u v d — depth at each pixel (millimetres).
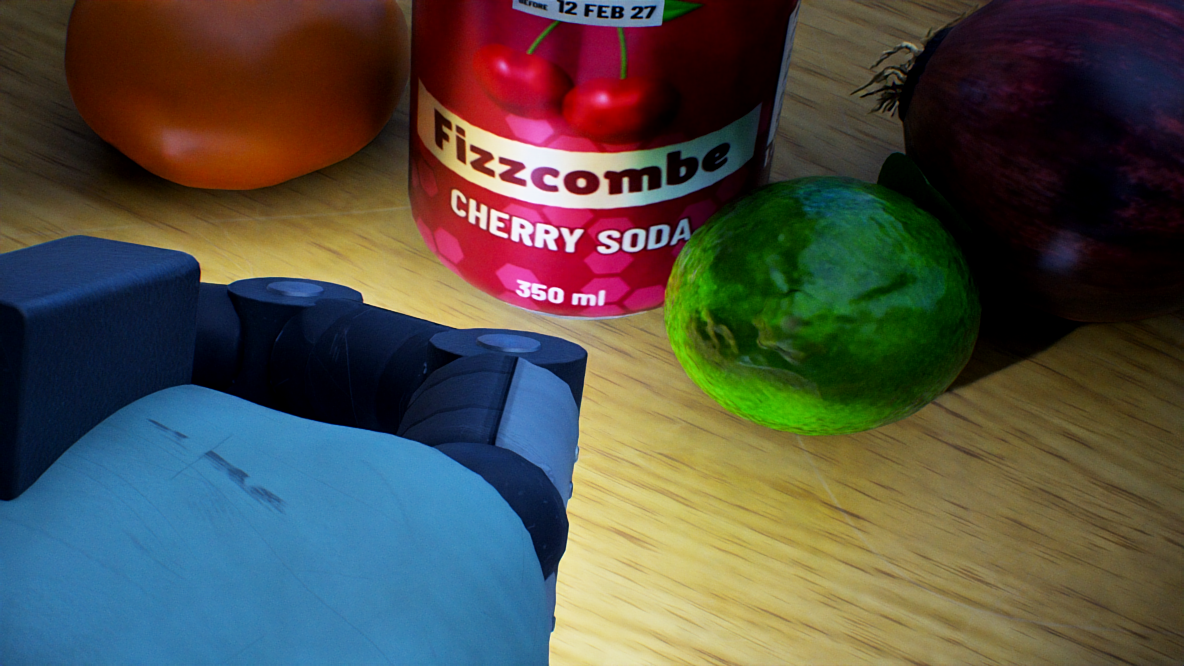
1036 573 514
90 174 576
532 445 291
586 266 529
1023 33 518
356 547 258
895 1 626
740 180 526
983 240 525
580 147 502
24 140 582
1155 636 506
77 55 550
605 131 498
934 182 530
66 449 255
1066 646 503
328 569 257
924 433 537
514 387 309
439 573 260
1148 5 514
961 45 530
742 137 514
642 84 489
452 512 264
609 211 516
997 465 532
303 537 258
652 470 527
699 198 521
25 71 597
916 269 495
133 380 264
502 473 279
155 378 267
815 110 600
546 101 494
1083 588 513
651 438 533
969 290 507
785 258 491
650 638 500
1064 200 510
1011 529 521
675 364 547
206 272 558
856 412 501
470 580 261
